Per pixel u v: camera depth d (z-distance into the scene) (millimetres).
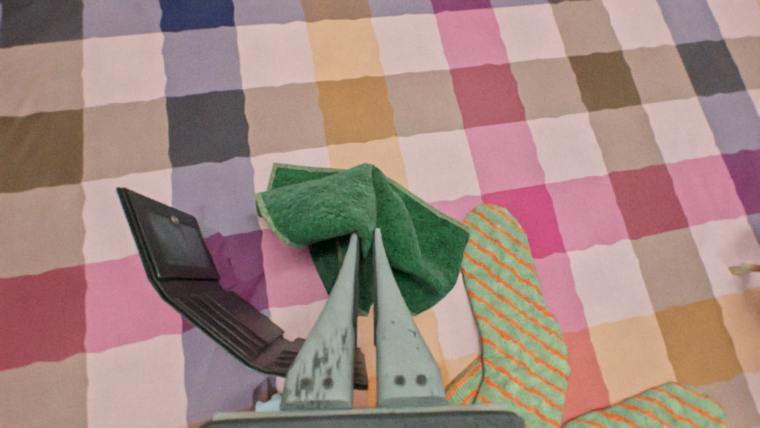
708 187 350
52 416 249
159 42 323
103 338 263
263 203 224
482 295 293
